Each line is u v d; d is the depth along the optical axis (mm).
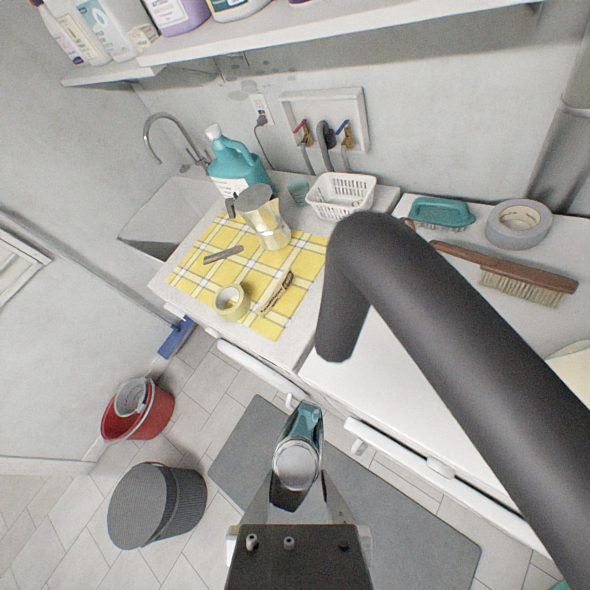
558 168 641
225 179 1013
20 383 1445
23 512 1902
